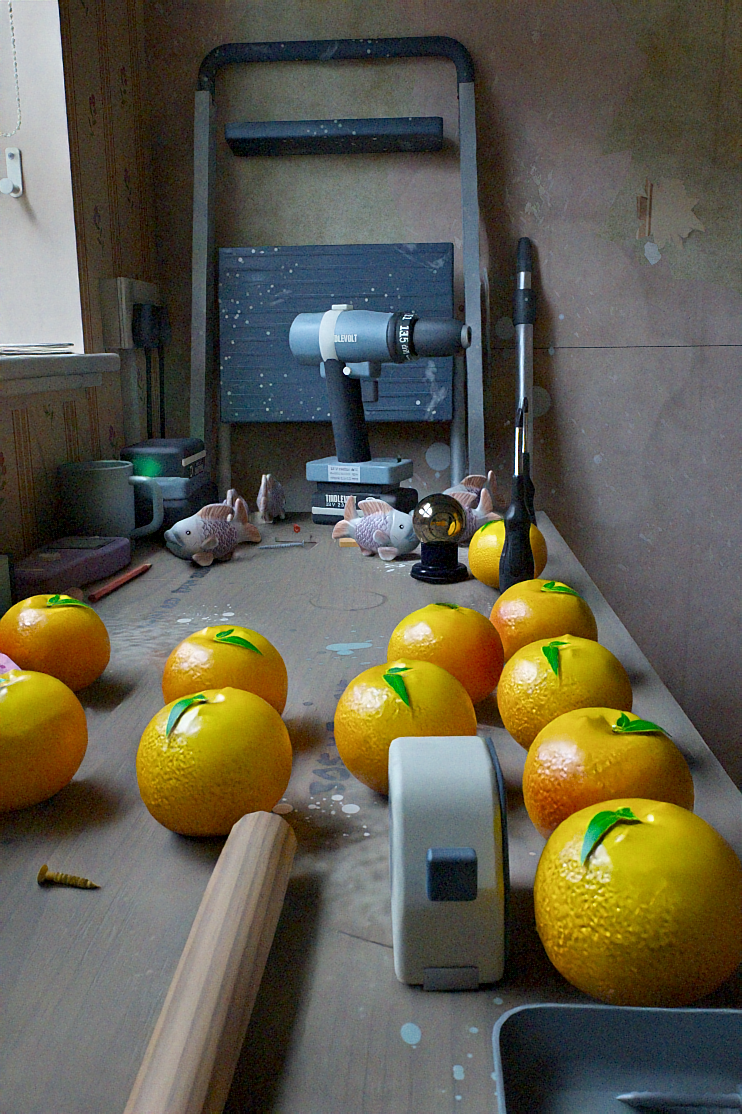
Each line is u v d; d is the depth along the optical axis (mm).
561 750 366
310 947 333
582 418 1427
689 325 1389
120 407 1246
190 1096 236
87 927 346
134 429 1261
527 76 1333
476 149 1357
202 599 798
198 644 494
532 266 1386
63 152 1070
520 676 463
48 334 1114
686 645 1489
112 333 1176
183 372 1450
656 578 1470
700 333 1390
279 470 1472
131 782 462
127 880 377
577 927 284
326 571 892
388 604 775
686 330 1391
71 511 952
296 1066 278
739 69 1314
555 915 291
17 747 408
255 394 1338
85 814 431
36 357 908
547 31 1320
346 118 1359
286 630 707
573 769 359
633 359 1404
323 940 337
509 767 473
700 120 1331
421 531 837
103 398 1181
